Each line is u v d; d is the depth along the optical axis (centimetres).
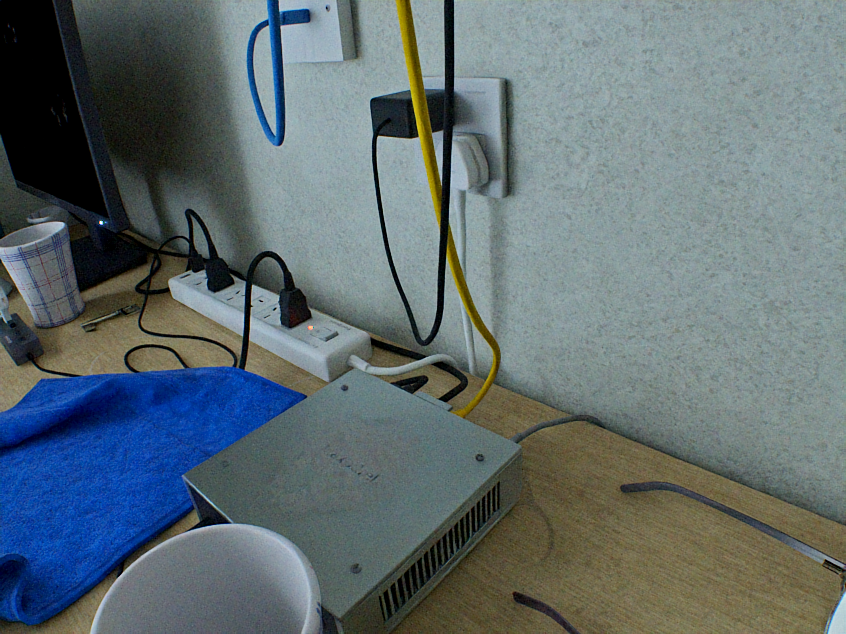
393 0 42.0
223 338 59.2
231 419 45.9
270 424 38.0
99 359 57.2
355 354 51.2
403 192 49.9
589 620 29.0
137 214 95.3
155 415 46.9
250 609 24.3
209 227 78.0
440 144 40.6
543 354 46.7
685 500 35.6
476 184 41.9
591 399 45.1
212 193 73.5
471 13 38.1
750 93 28.7
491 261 46.4
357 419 37.9
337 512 30.8
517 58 37.3
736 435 37.5
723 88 29.5
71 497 39.0
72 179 66.0
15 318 62.7
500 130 39.7
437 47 41.2
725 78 29.2
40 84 61.8
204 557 23.0
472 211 45.6
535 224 42.0
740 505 34.7
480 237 46.1
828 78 25.7
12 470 41.8
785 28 26.1
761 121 28.9
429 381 49.8
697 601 29.2
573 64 34.9
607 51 33.1
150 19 67.2
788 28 26.0
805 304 31.1
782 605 28.1
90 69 86.3
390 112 39.0
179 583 22.7
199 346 58.1
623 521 34.7
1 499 38.9
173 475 40.5
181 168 76.9
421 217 49.7
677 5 29.2
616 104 34.2
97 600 31.7
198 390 48.1
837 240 28.6
